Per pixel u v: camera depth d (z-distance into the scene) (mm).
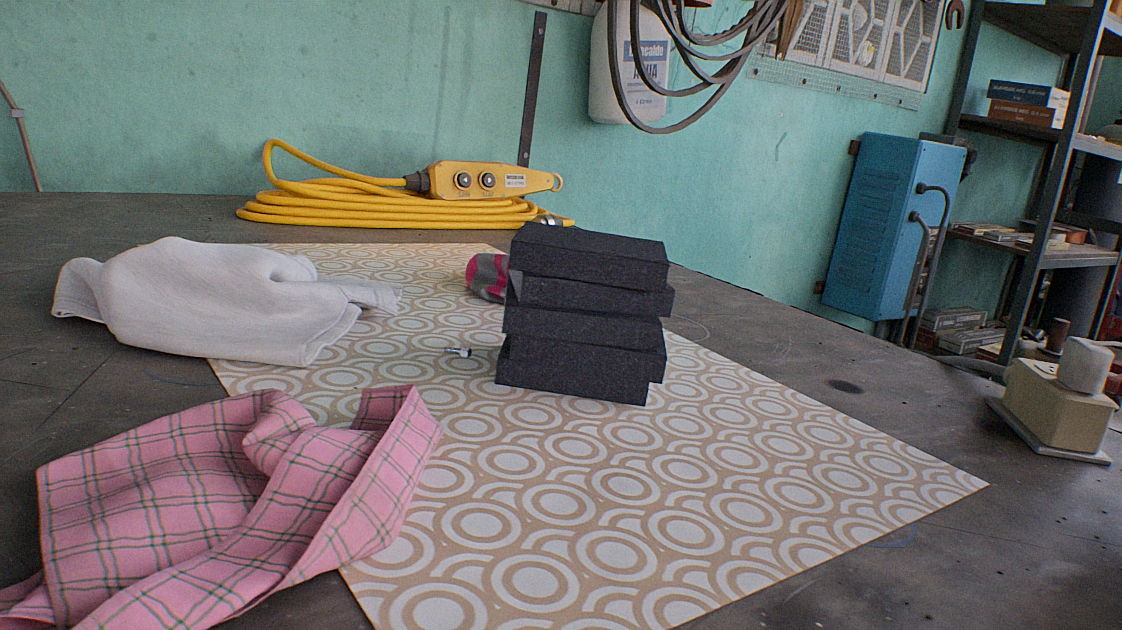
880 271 2161
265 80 1216
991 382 807
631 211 1771
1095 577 442
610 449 523
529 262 582
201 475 389
